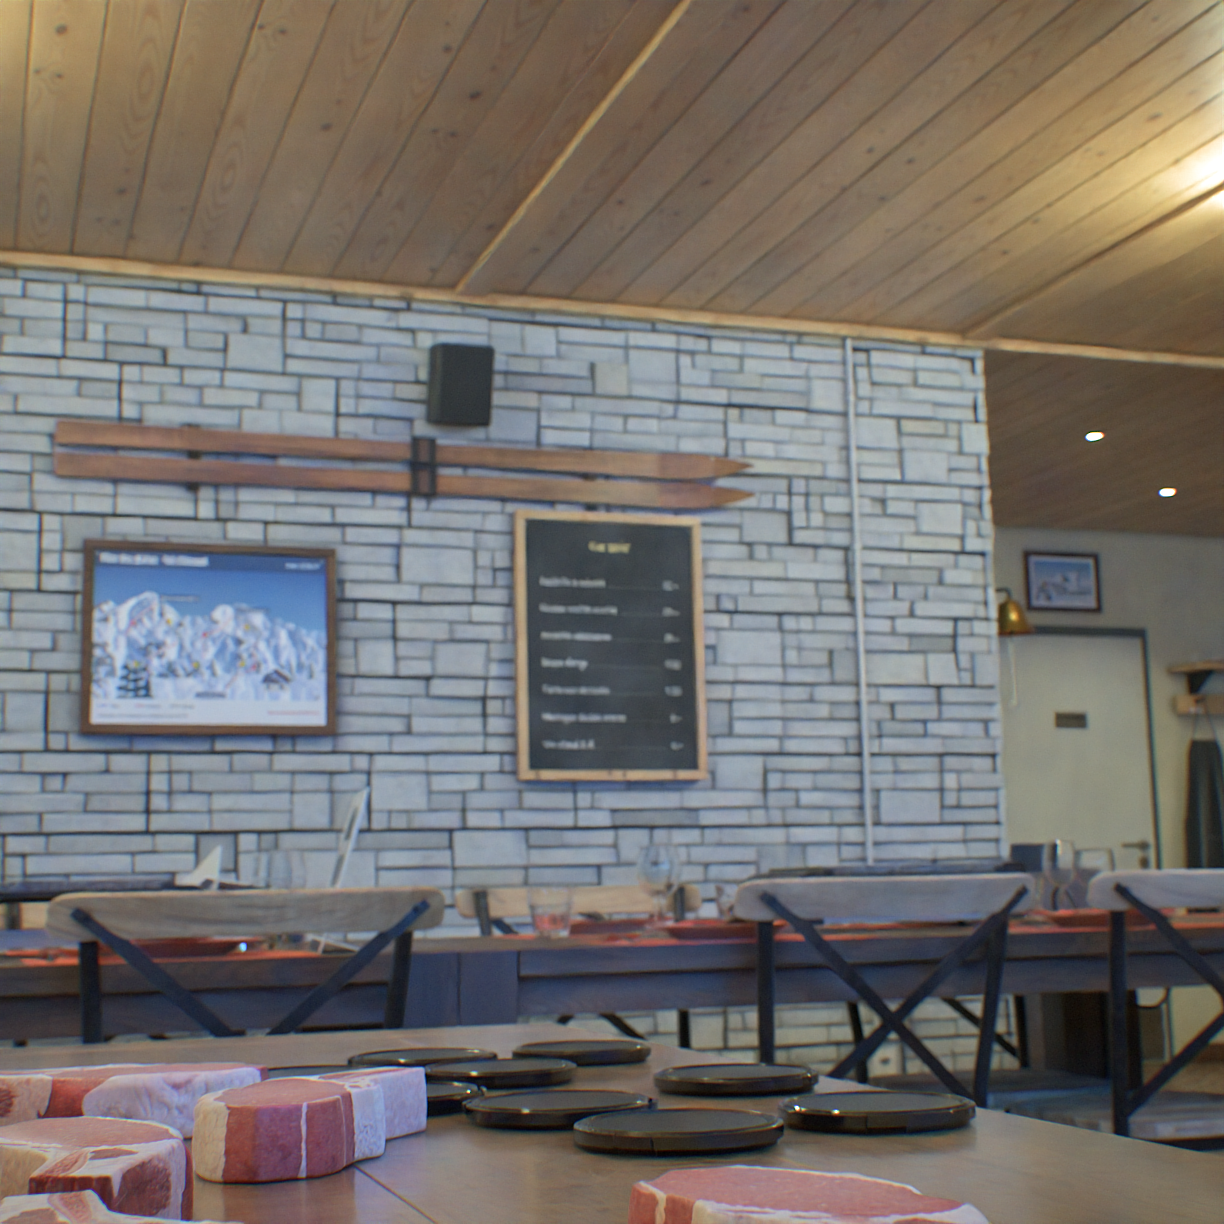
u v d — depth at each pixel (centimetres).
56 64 370.5
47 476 472.4
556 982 271.5
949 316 548.2
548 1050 112.0
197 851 473.0
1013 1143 73.2
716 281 511.9
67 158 417.3
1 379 474.0
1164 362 590.0
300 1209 61.5
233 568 483.0
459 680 500.4
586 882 506.0
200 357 491.4
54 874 461.8
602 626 514.7
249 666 480.6
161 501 481.7
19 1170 56.9
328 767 485.2
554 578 512.1
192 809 473.4
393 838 490.0
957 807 548.8
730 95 392.3
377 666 494.2
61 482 473.6
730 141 416.3
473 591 509.0
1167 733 884.2
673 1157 71.5
